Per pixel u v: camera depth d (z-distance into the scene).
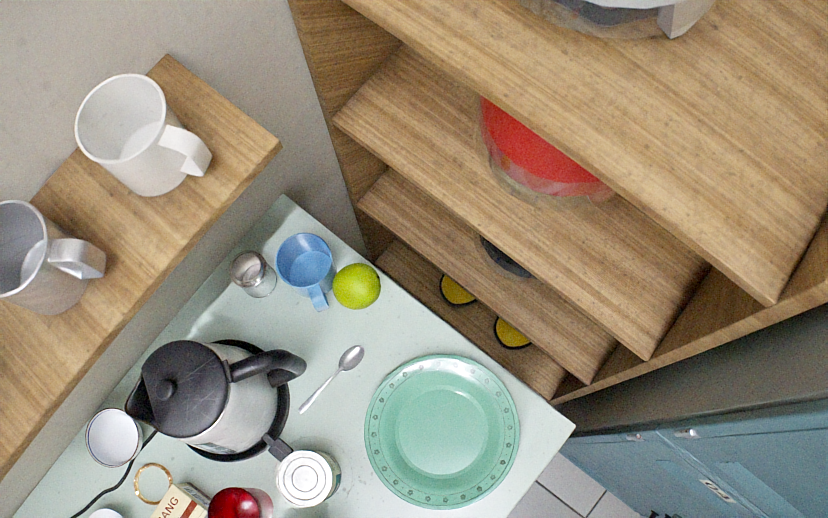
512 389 0.993
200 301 1.036
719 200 0.559
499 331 1.658
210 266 1.034
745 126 0.578
